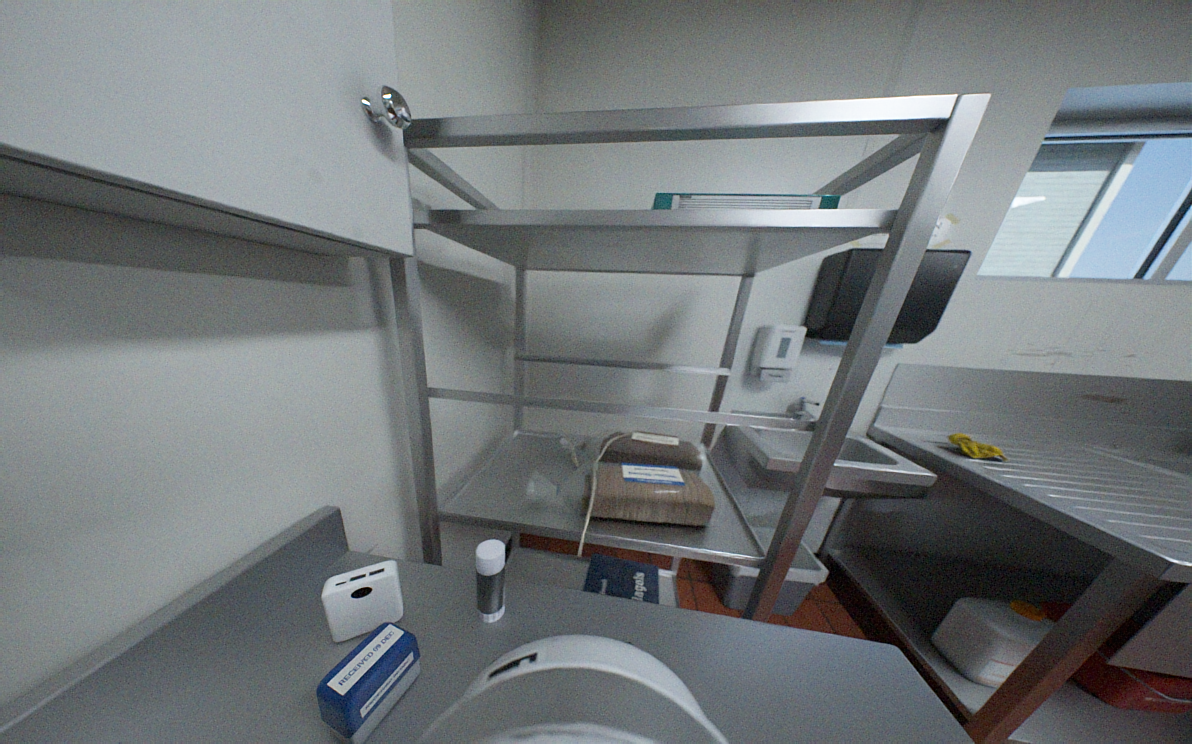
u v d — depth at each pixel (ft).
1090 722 2.392
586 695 0.194
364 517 1.651
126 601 0.845
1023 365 3.264
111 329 0.759
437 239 1.930
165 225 0.822
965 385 3.398
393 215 1.058
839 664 1.064
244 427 1.060
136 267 0.784
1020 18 2.502
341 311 1.356
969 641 2.646
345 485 1.503
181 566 0.948
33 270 0.650
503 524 1.841
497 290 2.882
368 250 1.064
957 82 2.673
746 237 1.343
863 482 2.759
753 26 2.761
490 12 2.157
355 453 1.535
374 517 1.724
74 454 0.731
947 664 2.759
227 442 1.018
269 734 0.827
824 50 2.739
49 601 0.725
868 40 2.676
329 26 0.777
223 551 1.049
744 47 2.814
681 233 1.328
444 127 1.147
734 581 3.563
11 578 0.674
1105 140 3.066
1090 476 2.629
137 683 0.816
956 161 0.957
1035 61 2.564
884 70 2.720
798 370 3.627
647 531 1.882
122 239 0.757
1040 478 2.533
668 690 0.224
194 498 0.956
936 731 0.898
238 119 0.633
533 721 0.174
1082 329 3.088
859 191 3.010
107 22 0.470
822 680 1.014
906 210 1.042
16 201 0.623
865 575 3.701
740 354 3.678
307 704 0.892
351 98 0.858
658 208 1.333
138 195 0.578
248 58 0.635
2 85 0.402
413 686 0.946
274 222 0.743
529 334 4.004
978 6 2.517
